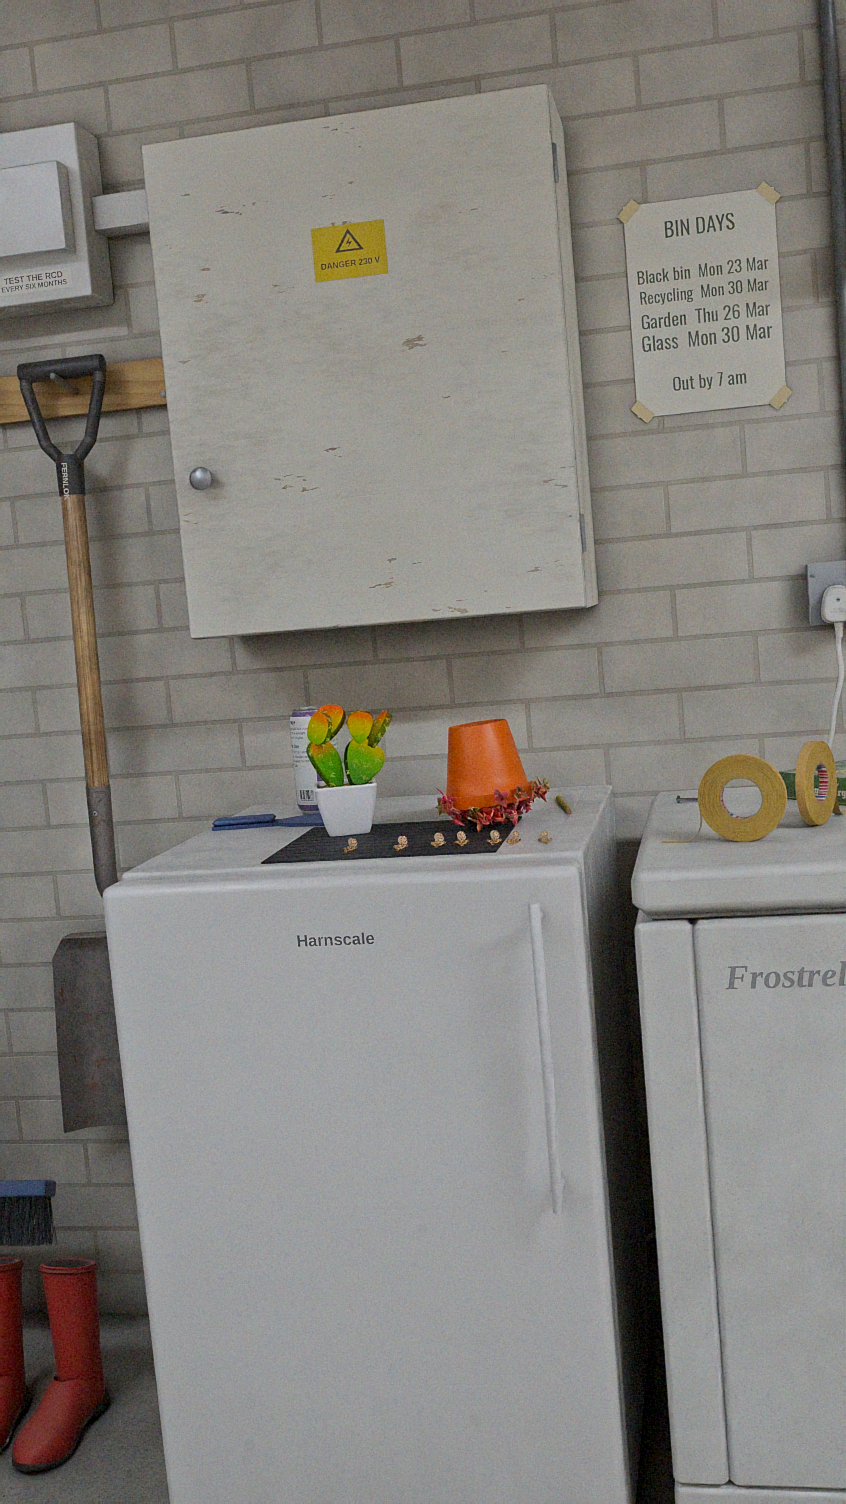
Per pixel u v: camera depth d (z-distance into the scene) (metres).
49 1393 2.106
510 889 1.605
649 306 2.111
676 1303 1.618
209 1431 1.751
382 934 1.638
